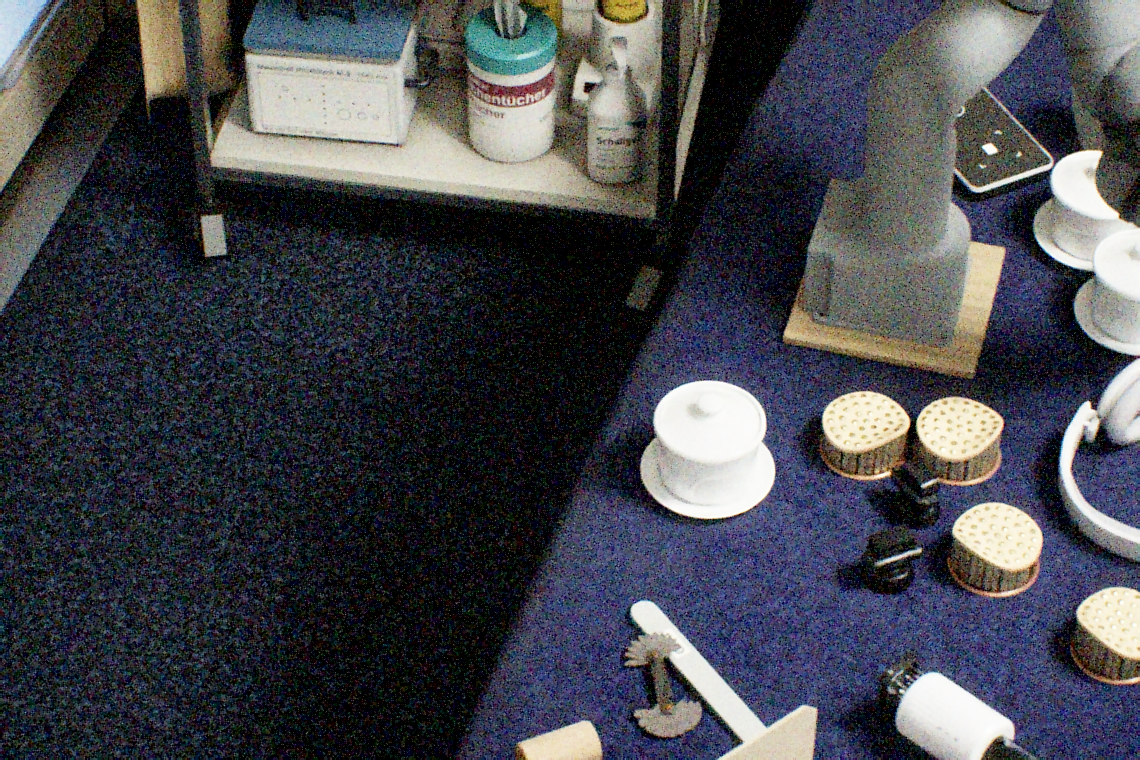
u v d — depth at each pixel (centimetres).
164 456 340.4
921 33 246.3
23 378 350.1
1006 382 256.9
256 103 355.9
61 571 326.8
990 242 270.8
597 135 347.8
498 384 349.5
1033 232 271.9
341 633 320.3
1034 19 248.3
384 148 358.0
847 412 249.0
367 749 308.2
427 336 355.7
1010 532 238.2
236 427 344.0
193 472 338.5
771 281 266.7
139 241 368.7
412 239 369.0
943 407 249.6
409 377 350.4
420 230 370.3
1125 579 239.4
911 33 247.2
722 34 400.9
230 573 326.8
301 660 317.4
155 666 316.5
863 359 259.1
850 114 284.5
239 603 323.5
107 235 369.6
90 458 340.1
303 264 365.5
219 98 390.4
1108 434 247.7
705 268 268.3
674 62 334.4
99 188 376.5
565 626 235.5
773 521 244.4
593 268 365.0
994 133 279.4
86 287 362.3
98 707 312.1
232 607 323.0
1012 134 279.3
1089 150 278.7
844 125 283.4
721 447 240.4
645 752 226.1
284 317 358.2
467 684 315.0
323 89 352.9
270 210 373.2
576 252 367.2
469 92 352.4
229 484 337.1
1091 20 224.7
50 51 378.5
